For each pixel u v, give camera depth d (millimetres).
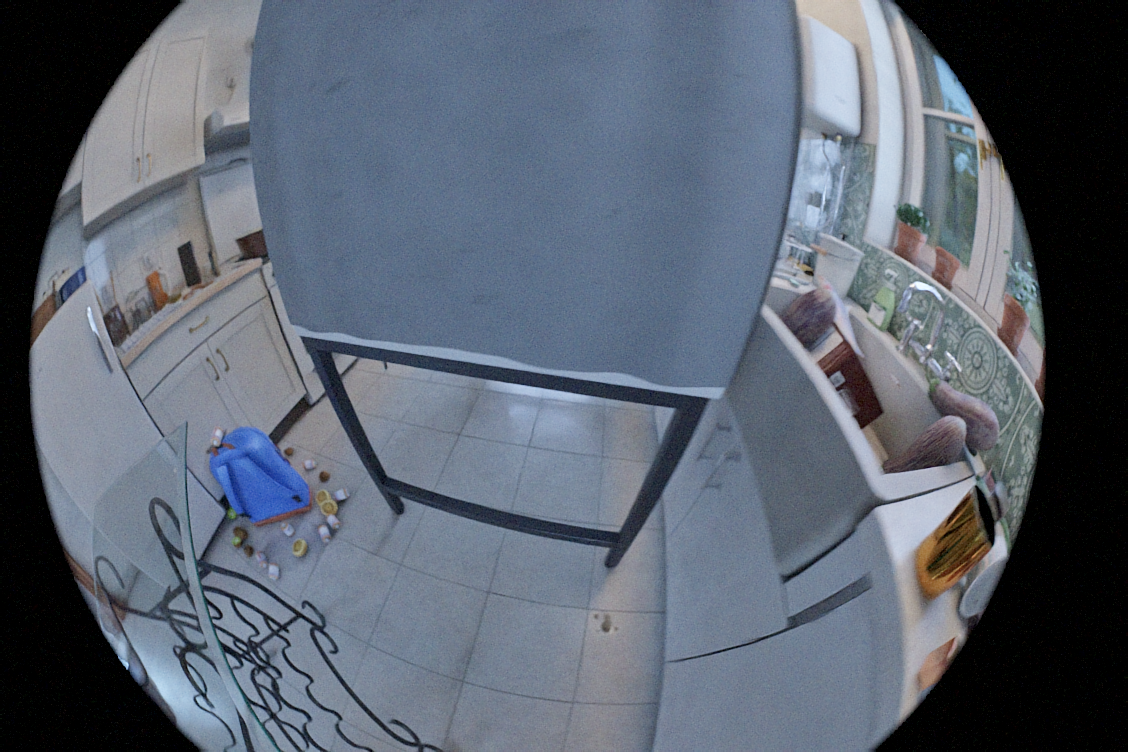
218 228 985
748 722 165
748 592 361
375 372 1796
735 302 342
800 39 123
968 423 134
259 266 1012
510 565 942
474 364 528
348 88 264
